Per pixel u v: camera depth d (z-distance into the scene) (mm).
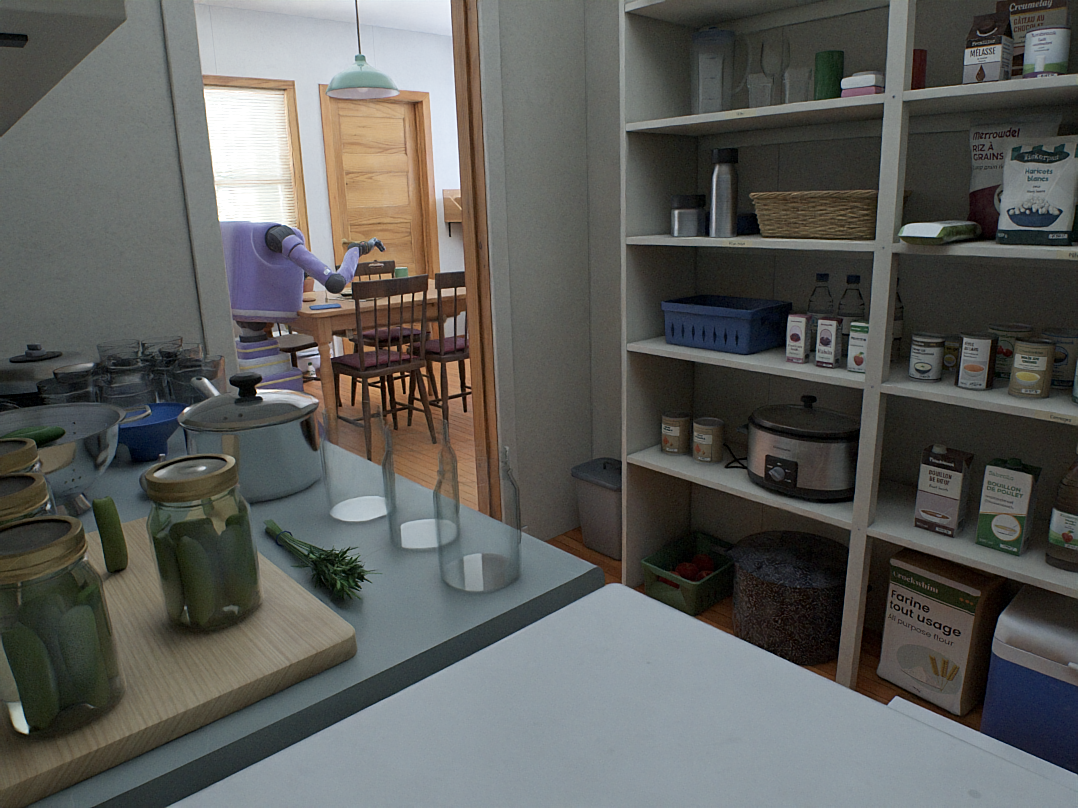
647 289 2128
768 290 2100
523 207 2353
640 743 479
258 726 519
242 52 4859
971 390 1499
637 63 1941
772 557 1953
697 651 577
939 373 1571
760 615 1926
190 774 485
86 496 931
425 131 5896
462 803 434
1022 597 1562
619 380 2611
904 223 1780
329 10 4971
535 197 2380
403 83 5705
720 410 2310
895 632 1778
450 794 441
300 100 5187
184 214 1679
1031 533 1596
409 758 472
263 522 840
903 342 1841
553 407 2602
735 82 2041
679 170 2133
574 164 2468
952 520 1586
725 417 2301
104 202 1562
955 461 1558
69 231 1527
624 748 475
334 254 5567
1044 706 1447
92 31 430
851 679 1774
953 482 1569
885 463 1940
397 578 728
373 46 5481
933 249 1438
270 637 595
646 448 2255
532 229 2395
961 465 1550
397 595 696
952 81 1632
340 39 5300
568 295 2556
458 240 6320
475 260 2326
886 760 453
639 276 2095
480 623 645
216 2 4619
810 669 1897
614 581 2389
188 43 1601
